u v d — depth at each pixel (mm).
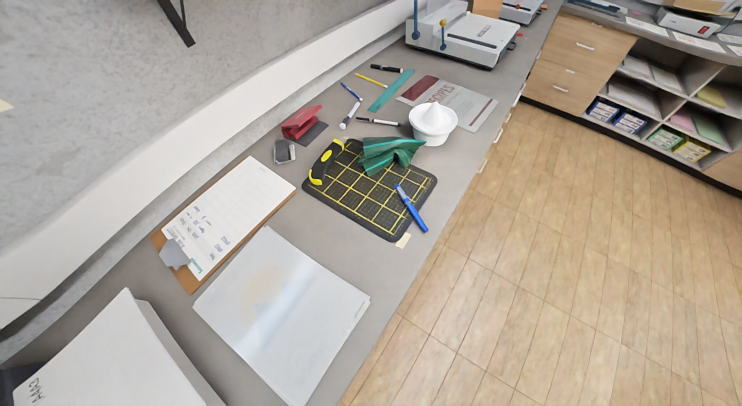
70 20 262
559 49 1624
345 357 369
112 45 312
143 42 345
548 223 1460
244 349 372
